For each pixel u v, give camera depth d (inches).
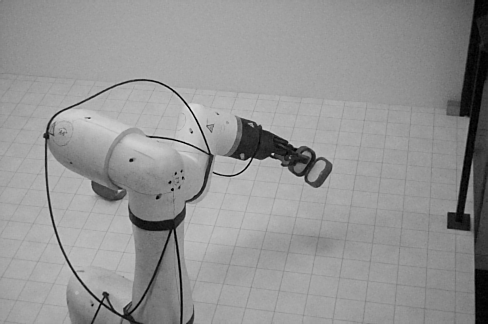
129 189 63.06
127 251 91.94
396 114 110.27
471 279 86.77
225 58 113.13
